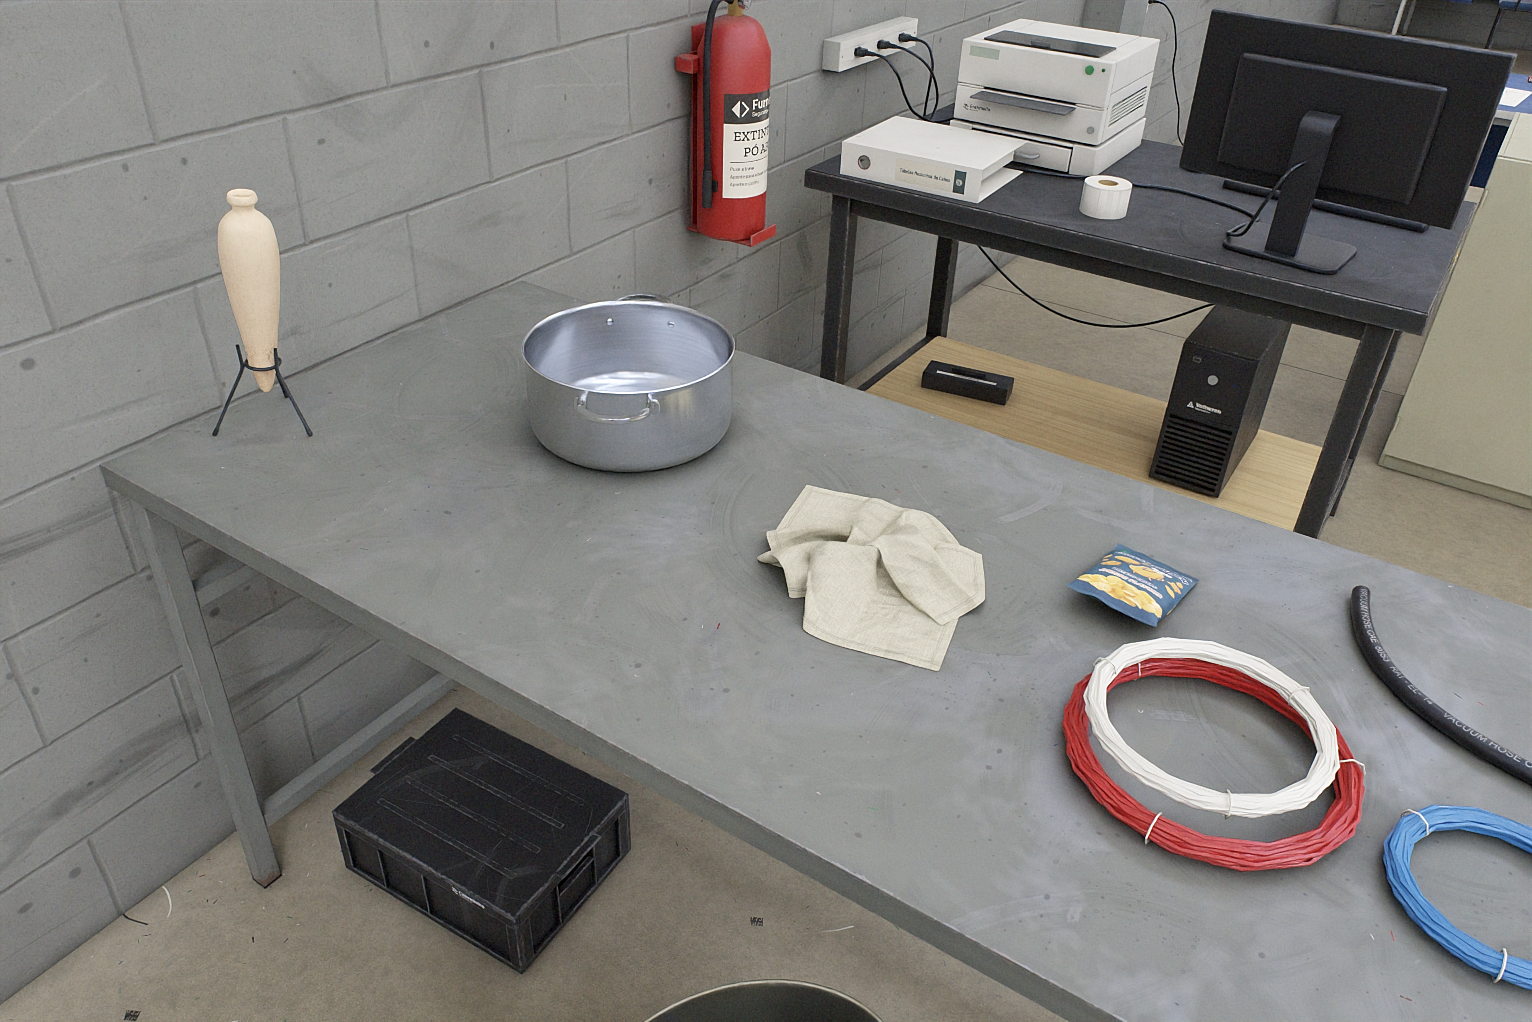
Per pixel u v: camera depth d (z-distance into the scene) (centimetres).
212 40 155.3
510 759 203.3
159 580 161.4
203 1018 176.9
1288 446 298.3
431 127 191.5
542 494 148.7
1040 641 127.3
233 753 180.9
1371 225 248.8
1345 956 94.7
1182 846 101.7
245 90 161.7
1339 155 219.4
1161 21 520.0
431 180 195.3
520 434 161.4
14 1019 175.6
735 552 139.5
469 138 199.3
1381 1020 89.9
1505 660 127.3
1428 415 315.4
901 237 362.3
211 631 187.9
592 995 182.5
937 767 110.9
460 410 166.6
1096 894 99.1
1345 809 105.0
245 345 153.0
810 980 186.0
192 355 168.5
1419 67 206.0
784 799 106.9
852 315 351.2
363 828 189.3
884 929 194.6
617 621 127.7
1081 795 108.5
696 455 155.1
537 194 218.1
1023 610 131.9
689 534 142.3
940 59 343.5
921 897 98.2
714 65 234.9
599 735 113.0
